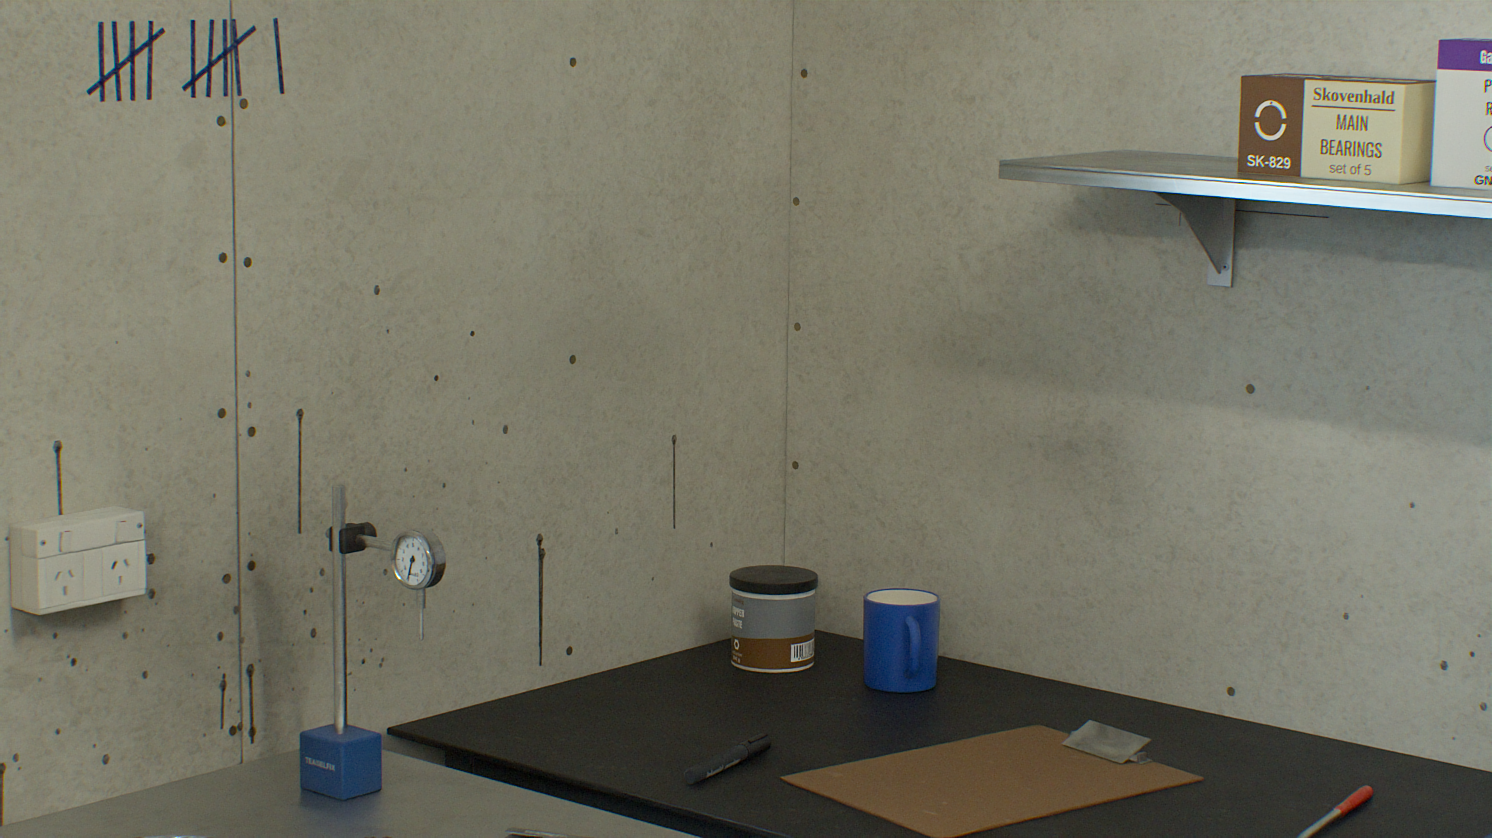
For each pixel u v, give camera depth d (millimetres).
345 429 2888
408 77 2895
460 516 3021
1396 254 2870
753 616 3192
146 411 2701
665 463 3250
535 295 3065
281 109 2779
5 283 2568
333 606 2717
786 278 3370
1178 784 2799
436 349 2967
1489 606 2850
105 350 2657
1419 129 2687
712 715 3023
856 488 3343
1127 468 3102
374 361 2906
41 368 2607
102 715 2704
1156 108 3027
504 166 3009
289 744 2881
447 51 2931
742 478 3353
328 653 2906
